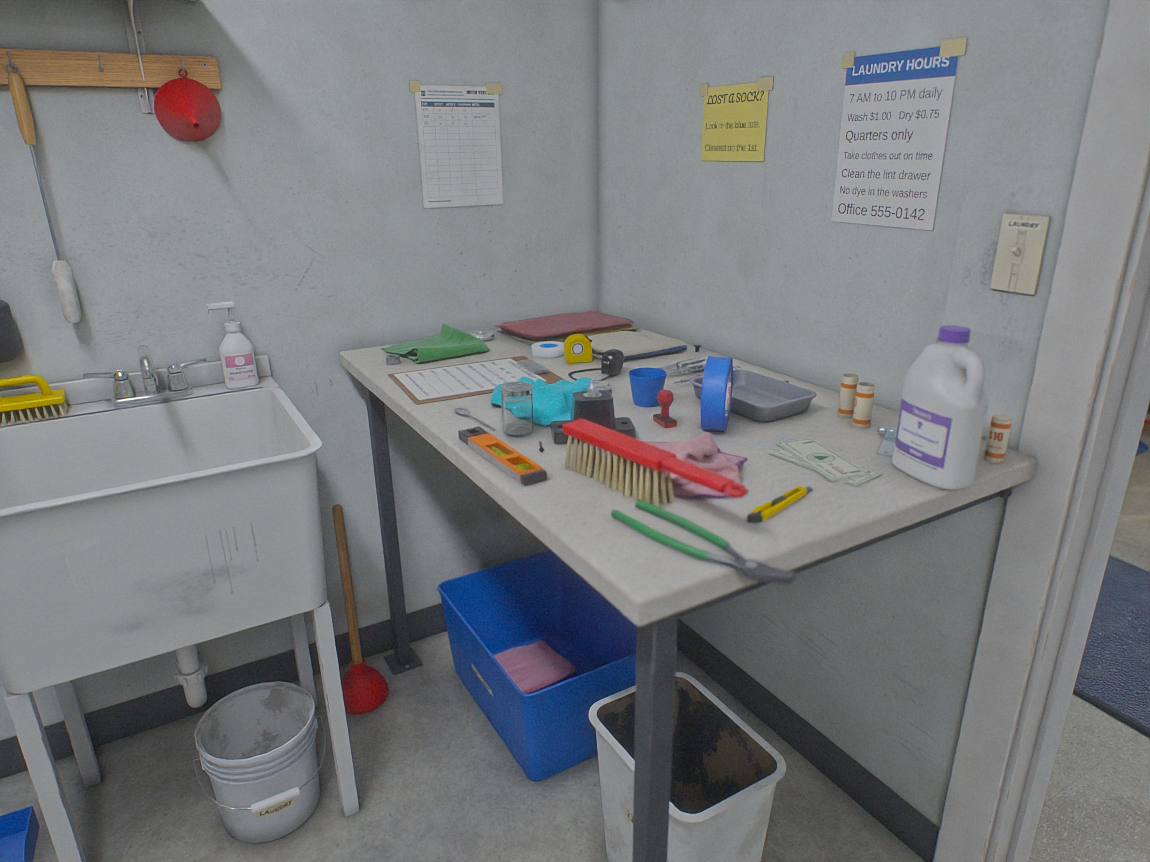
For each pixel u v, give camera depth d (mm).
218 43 1563
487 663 1791
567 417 1348
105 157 1523
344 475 1977
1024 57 1094
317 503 1406
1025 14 1083
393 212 1843
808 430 1301
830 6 1357
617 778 1393
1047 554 1188
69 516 1187
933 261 1277
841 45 1352
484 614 2125
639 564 893
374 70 1728
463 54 1817
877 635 1535
